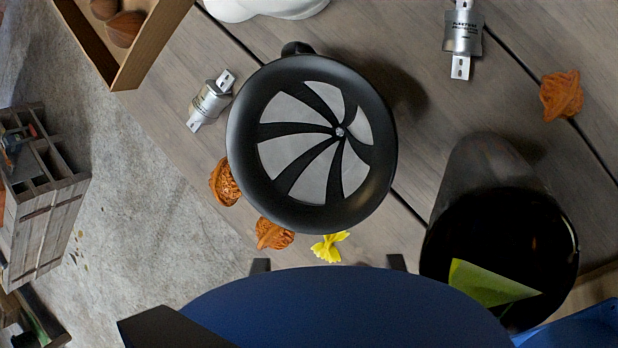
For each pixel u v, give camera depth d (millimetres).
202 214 1443
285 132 285
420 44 282
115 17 323
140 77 371
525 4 245
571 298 269
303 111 285
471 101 280
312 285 61
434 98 289
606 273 255
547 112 241
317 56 228
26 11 1598
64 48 1524
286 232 334
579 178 263
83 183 1597
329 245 342
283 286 62
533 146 271
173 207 1487
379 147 236
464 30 244
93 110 1530
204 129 366
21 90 1740
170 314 56
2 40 1746
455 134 291
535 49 252
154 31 328
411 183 313
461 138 290
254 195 270
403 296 59
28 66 1671
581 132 257
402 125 303
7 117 1456
